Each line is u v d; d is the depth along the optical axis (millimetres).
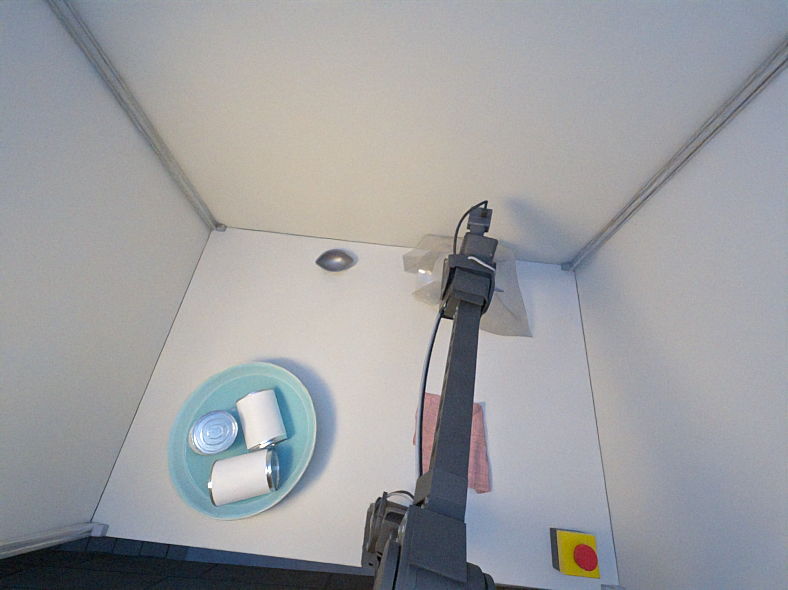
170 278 884
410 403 851
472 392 401
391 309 959
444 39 533
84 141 611
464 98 614
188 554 1335
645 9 474
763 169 517
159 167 801
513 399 866
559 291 1006
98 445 717
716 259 578
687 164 661
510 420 844
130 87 664
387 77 595
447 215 900
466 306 518
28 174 528
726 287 554
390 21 519
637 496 691
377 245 1049
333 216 954
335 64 585
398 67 578
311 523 735
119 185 696
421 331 934
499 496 772
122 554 1327
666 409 645
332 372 876
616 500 750
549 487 784
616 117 616
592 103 598
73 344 635
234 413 812
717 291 569
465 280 544
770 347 480
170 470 700
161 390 839
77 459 671
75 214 610
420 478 342
